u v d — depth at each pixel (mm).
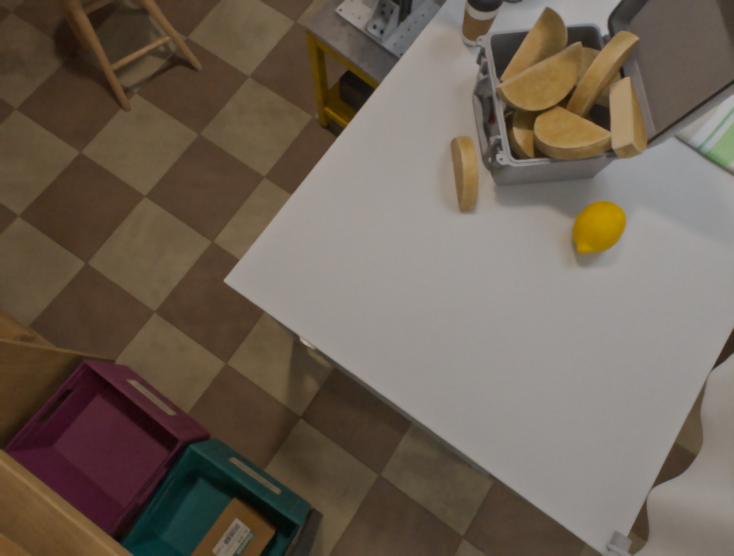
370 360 771
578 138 718
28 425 1258
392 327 785
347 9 1292
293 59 1819
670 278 808
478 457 734
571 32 831
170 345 1543
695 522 620
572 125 741
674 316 791
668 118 733
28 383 1215
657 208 840
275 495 1280
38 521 591
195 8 1874
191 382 1513
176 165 1705
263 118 1754
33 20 1854
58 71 1799
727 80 643
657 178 854
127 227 1645
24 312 1569
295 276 807
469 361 771
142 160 1710
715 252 820
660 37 744
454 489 1436
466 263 813
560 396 758
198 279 1599
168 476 1219
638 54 786
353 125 880
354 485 1437
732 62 636
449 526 1411
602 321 789
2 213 1655
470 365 770
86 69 1802
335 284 803
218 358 1532
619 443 741
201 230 1643
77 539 586
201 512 1385
